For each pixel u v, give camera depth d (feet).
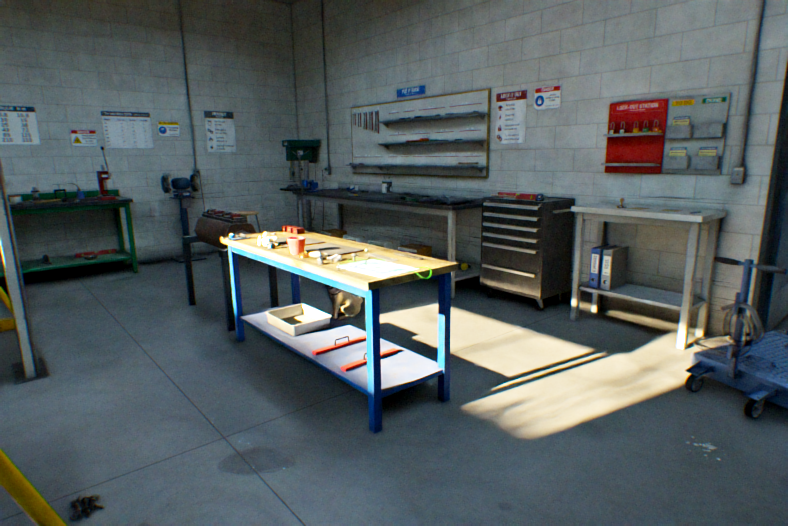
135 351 11.918
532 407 9.042
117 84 20.500
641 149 12.843
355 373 9.011
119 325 13.787
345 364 9.405
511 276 14.846
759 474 7.090
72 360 11.437
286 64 25.009
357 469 7.329
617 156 13.345
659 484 6.907
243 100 23.918
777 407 8.923
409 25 18.635
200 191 23.313
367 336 7.989
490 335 12.642
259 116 24.548
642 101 12.646
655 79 12.389
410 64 18.906
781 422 8.431
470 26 16.487
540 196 14.102
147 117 21.388
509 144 16.011
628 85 12.907
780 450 7.648
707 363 9.576
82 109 19.871
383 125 20.535
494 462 7.449
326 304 15.465
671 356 11.197
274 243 10.352
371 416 8.257
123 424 8.657
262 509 6.526
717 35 11.256
